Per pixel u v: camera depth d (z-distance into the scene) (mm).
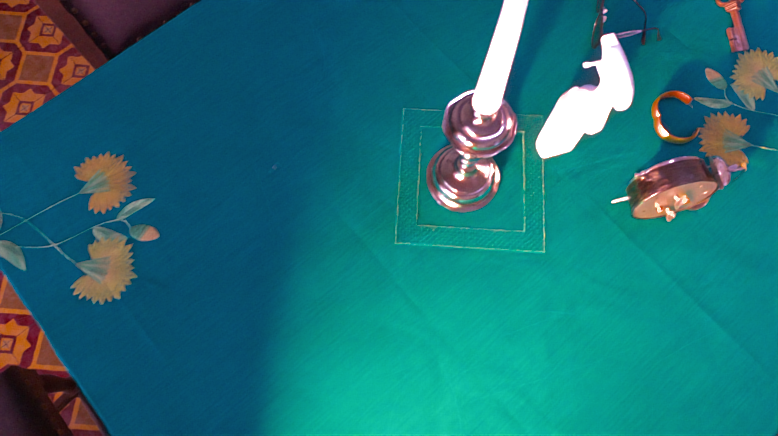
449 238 863
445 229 867
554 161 900
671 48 961
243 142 909
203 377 802
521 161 900
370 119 921
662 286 841
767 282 843
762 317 828
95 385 797
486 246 859
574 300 835
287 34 968
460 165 832
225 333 820
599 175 893
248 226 868
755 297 837
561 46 962
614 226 869
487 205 878
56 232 864
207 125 917
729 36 962
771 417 786
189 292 838
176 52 957
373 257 854
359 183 889
